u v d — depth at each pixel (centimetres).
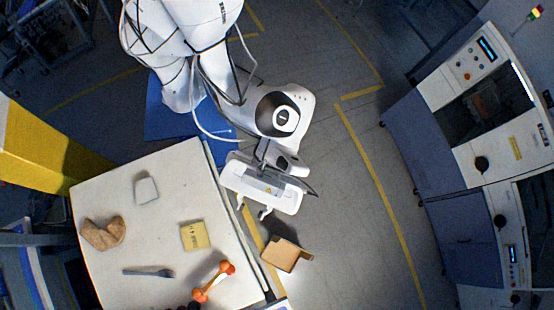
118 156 149.6
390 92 210.4
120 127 157.5
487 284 92.2
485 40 69.4
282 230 149.6
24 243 41.8
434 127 129.8
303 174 42.9
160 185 59.2
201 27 24.1
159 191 58.6
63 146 64.1
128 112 162.9
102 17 199.4
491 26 62.5
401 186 174.3
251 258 60.9
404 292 140.9
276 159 43.1
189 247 53.9
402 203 168.9
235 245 56.8
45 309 39.7
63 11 200.6
